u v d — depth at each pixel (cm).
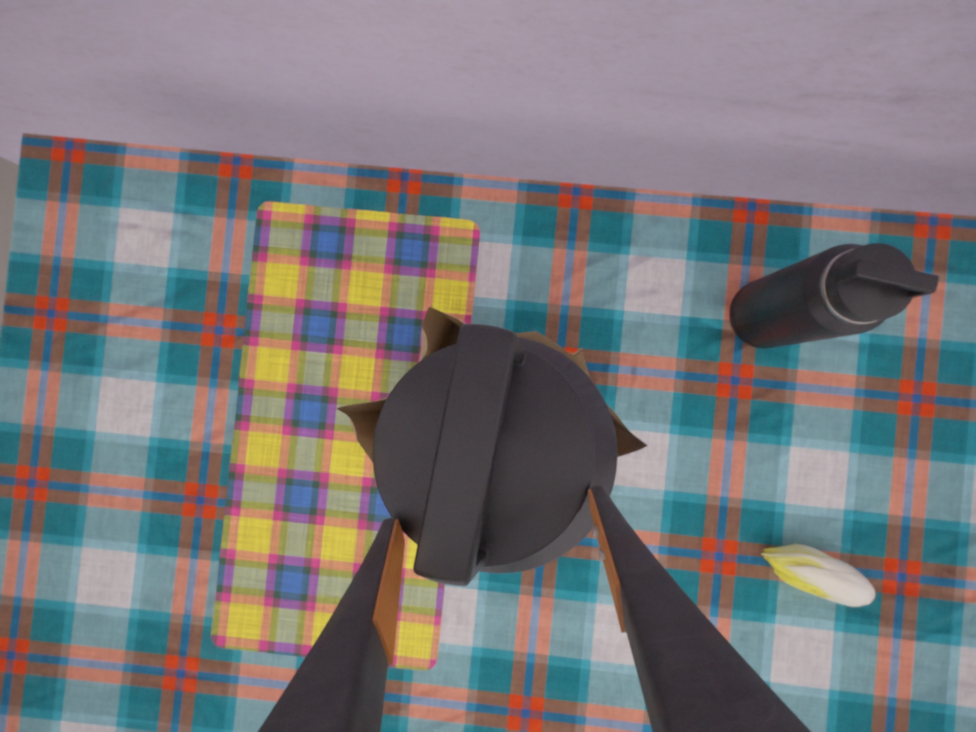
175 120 110.7
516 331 80.9
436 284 81.2
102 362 82.7
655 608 13.4
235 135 114.5
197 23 77.7
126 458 82.3
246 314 82.0
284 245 82.0
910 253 79.3
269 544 81.3
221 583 81.4
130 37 83.2
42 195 83.4
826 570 73.9
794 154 95.6
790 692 78.8
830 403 79.3
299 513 81.2
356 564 80.8
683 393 80.0
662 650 12.4
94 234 83.0
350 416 51.6
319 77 88.0
